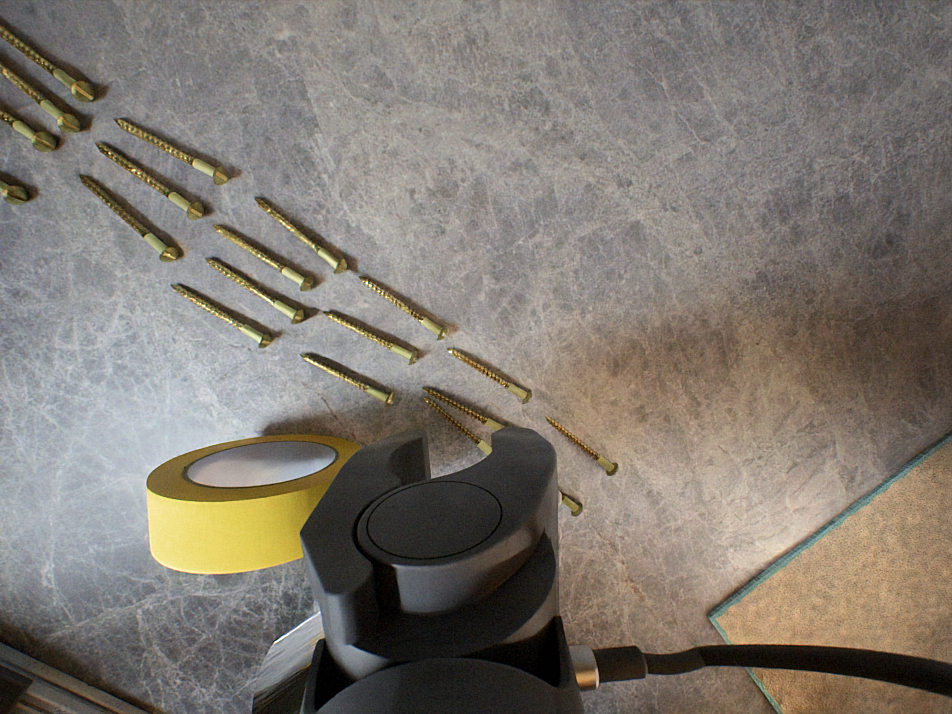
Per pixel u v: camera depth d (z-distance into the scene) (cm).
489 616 9.0
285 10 24.9
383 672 7.5
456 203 27.6
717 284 30.5
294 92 25.6
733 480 33.0
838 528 34.4
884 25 29.2
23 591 28.1
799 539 34.5
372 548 9.6
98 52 24.2
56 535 27.8
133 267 26.0
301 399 28.3
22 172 24.6
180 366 27.1
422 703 6.7
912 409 33.9
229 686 30.7
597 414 30.9
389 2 25.5
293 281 27.2
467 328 28.9
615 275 29.5
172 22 24.4
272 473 26.9
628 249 29.4
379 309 28.0
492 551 9.4
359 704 7.1
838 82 29.4
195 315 26.8
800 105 29.3
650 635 34.2
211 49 24.8
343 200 26.8
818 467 33.7
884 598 35.9
